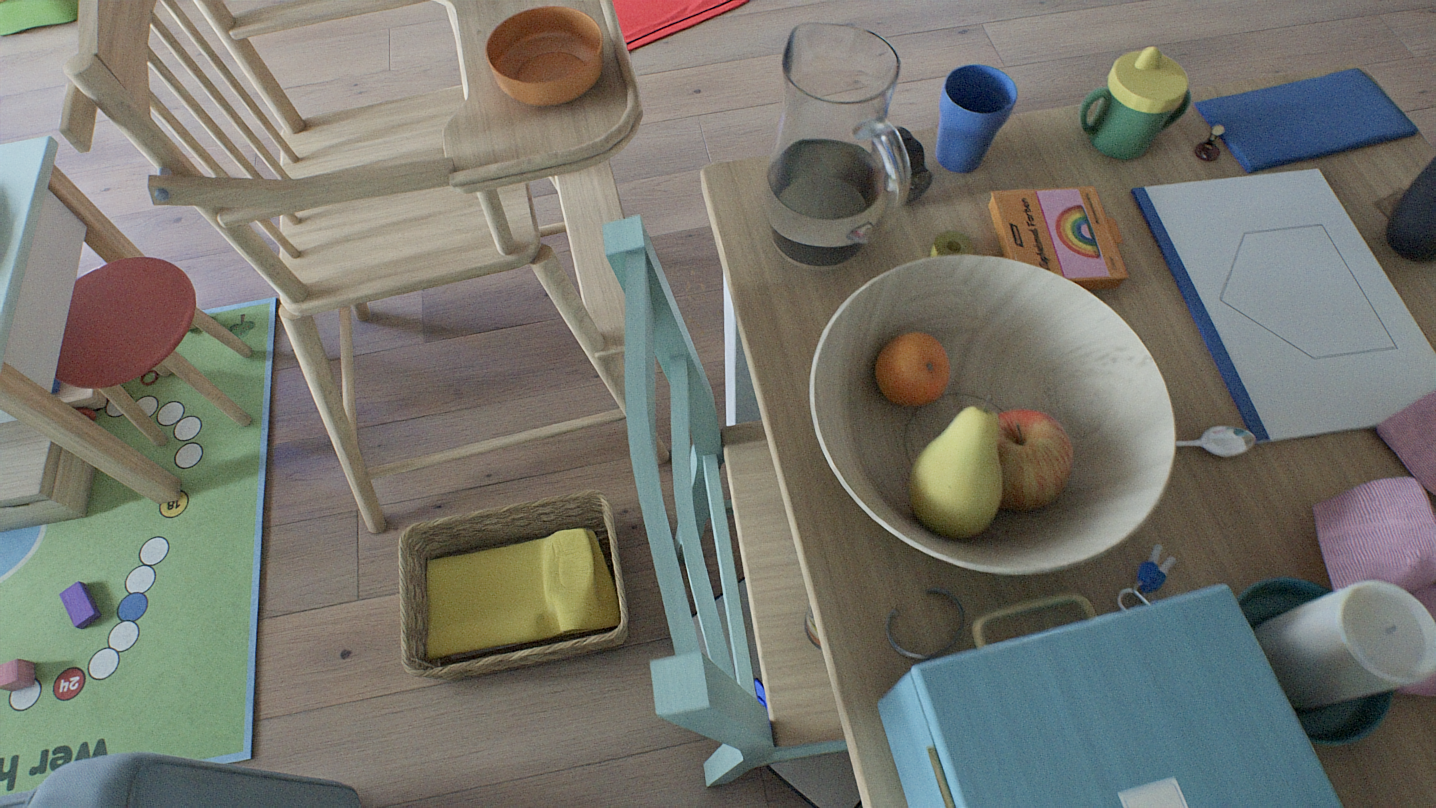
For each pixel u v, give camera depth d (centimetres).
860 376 68.8
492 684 134.7
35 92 206.5
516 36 93.5
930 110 194.5
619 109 91.1
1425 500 59.4
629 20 210.5
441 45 209.9
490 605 136.0
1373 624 51.6
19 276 117.0
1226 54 202.1
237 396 161.0
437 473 152.9
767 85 199.7
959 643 62.7
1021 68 200.8
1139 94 78.4
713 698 52.4
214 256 178.9
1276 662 57.4
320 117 118.6
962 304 70.4
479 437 156.2
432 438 156.4
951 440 59.6
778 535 98.0
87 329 135.0
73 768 75.1
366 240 107.4
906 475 67.8
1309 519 66.6
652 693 133.5
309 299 103.1
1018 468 61.0
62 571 144.7
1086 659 47.8
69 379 130.5
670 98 198.3
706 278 172.6
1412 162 84.9
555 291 111.5
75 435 126.0
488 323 168.5
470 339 166.7
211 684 134.9
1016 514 65.2
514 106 91.7
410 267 105.1
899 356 66.0
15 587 143.4
